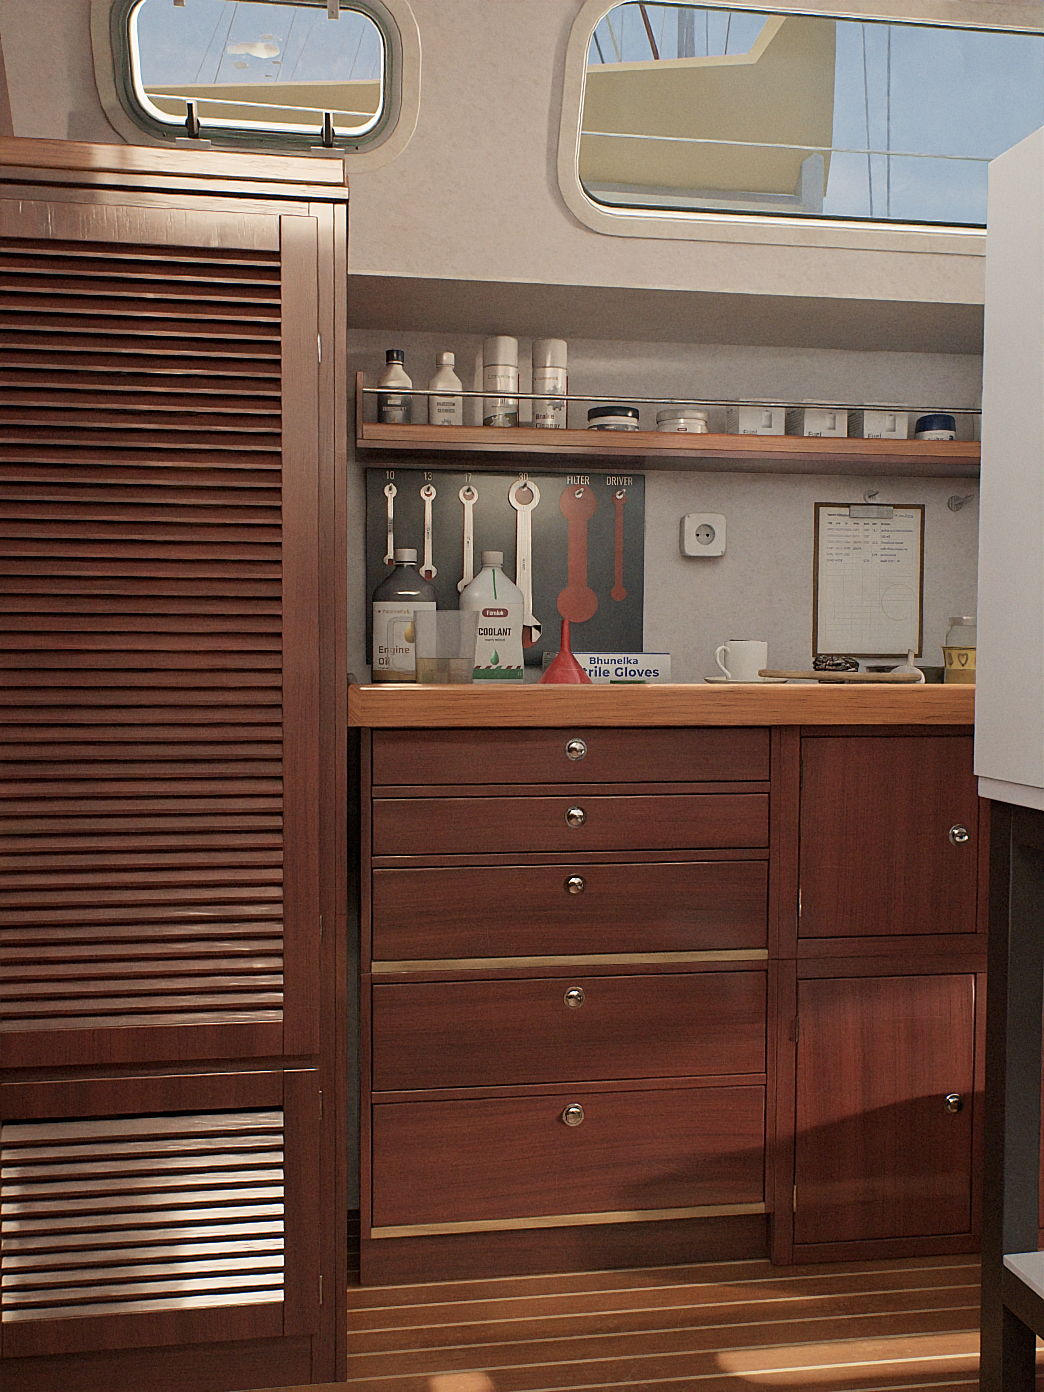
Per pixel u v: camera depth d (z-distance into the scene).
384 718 1.710
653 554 2.388
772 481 2.416
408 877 1.763
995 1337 1.459
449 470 2.306
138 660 1.491
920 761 1.871
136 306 1.474
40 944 1.495
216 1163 1.530
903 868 1.874
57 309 1.456
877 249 2.025
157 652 1.501
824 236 2.003
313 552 1.511
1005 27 1.872
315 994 1.536
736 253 2.005
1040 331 1.337
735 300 2.082
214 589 1.499
